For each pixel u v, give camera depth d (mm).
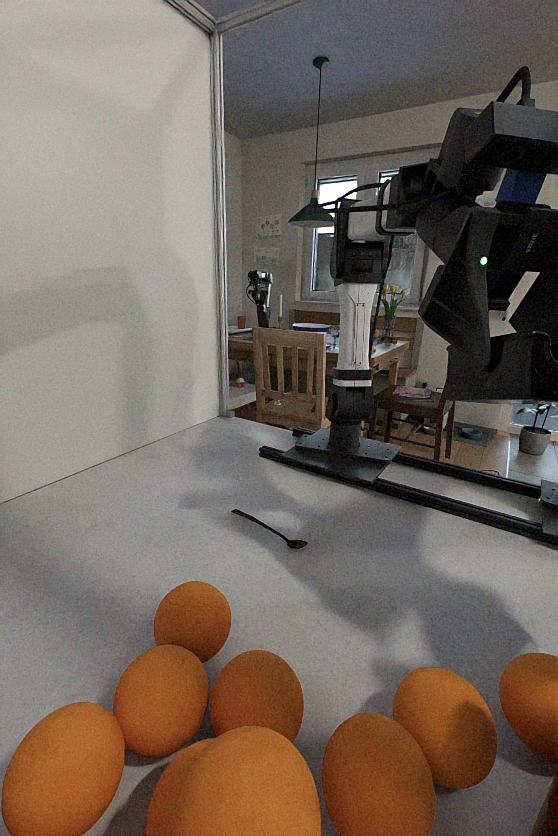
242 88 2656
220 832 173
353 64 2330
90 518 611
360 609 454
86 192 661
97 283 710
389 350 2467
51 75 583
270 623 432
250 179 3689
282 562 527
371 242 688
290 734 287
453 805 285
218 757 199
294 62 2325
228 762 194
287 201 3561
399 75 2438
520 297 2852
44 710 340
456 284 337
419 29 1995
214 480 738
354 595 474
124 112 688
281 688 295
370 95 2706
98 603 452
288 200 3554
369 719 275
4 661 382
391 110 2929
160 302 839
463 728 273
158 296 831
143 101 714
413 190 428
